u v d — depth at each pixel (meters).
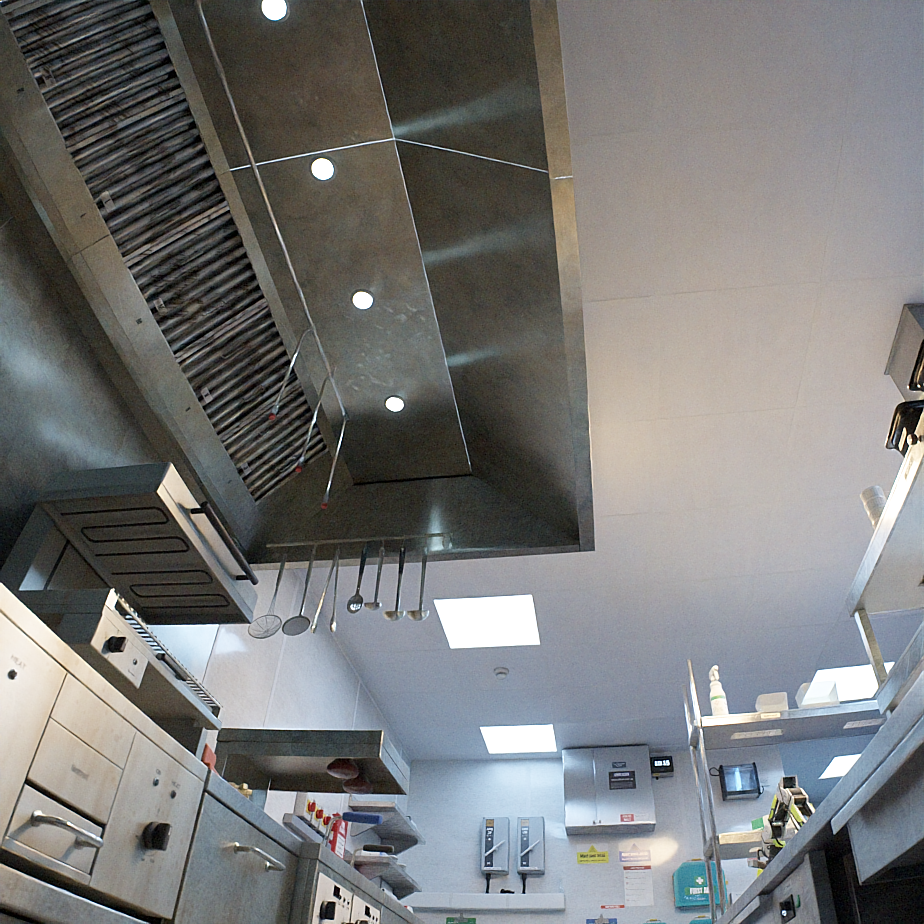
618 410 2.782
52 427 1.951
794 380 2.611
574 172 2.084
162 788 1.052
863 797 1.008
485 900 4.734
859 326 2.405
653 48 1.793
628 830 4.930
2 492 1.731
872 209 2.074
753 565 3.491
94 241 1.986
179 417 2.472
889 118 1.853
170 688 1.609
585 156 2.044
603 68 1.848
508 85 1.634
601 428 2.859
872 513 1.880
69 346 2.049
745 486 3.063
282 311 2.597
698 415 2.775
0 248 1.762
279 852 1.435
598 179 2.095
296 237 2.375
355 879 1.749
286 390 2.779
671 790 5.147
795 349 2.505
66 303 2.036
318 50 1.912
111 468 1.695
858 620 1.949
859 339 2.446
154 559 1.861
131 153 1.925
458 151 1.926
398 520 3.086
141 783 1.000
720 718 3.065
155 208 2.117
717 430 2.828
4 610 0.778
